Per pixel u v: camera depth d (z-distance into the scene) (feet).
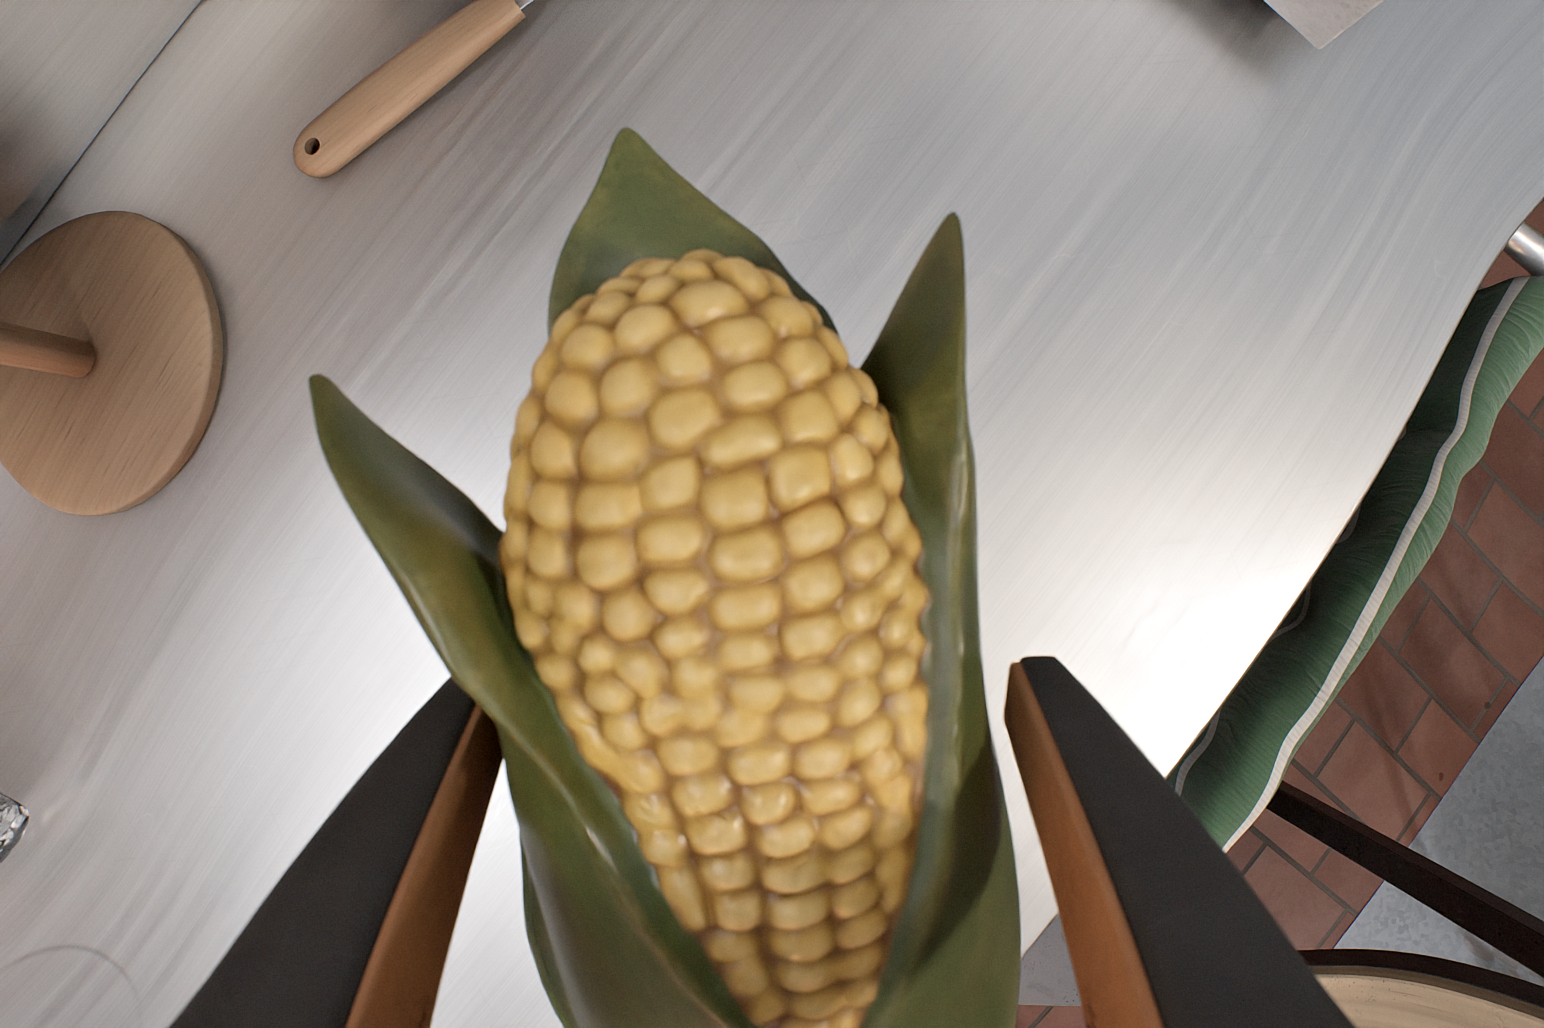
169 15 1.315
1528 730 4.396
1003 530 1.378
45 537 1.350
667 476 0.228
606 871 0.247
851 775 0.251
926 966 0.273
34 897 1.350
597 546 0.234
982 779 0.282
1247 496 1.385
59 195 1.351
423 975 0.240
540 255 1.366
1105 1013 0.220
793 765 0.245
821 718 0.242
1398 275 1.391
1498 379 1.426
